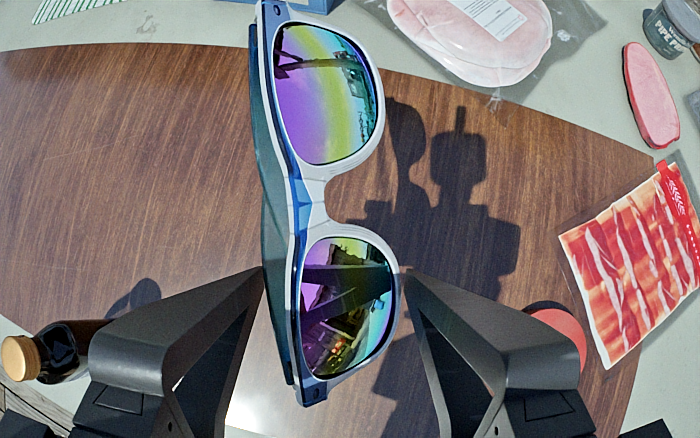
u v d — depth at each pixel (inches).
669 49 14.08
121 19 14.52
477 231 12.90
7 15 15.08
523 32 13.43
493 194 13.14
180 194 12.94
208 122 13.42
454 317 3.83
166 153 13.20
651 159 13.63
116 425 2.26
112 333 2.76
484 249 12.80
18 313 11.92
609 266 12.64
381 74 13.86
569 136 13.64
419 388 11.97
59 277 12.28
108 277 12.36
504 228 12.94
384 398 11.90
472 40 13.39
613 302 12.42
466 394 4.09
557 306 12.49
